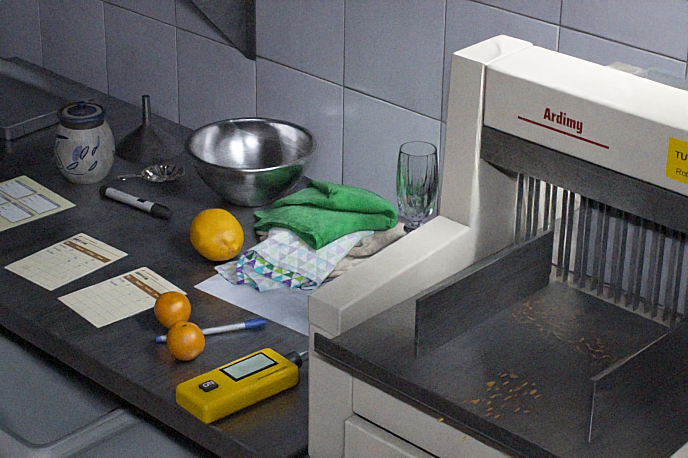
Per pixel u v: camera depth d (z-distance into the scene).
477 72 1.740
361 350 1.655
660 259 1.698
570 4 2.100
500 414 1.546
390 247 1.780
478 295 1.688
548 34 2.142
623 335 1.686
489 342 1.671
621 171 1.642
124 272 2.252
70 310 2.152
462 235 1.801
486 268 1.683
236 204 2.450
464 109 1.768
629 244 1.743
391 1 2.332
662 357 1.560
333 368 1.711
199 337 2.014
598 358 1.643
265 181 2.378
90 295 2.189
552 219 1.789
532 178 1.800
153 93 2.817
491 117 1.747
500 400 1.569
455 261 1.806
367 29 2.385
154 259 2.289
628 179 1.638
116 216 2.417
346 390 1.707
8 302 2.171
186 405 1.915
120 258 2.291
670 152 1.589
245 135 2.545
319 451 1.774
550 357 1.644
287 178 2.395
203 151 2.504
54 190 2.502
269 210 2.423
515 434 1.484
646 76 2.049
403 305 1.743
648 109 1.610
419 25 2.306
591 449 1.492
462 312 1.675
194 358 2.024
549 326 1.703
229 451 1.887
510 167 1.749
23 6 3.027
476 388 1.589
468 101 1.761
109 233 2.365
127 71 2.852
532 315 1.724
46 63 3.031
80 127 2.478
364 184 2.495
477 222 1.815
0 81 2.931
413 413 1.640
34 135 2.703
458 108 1.774
